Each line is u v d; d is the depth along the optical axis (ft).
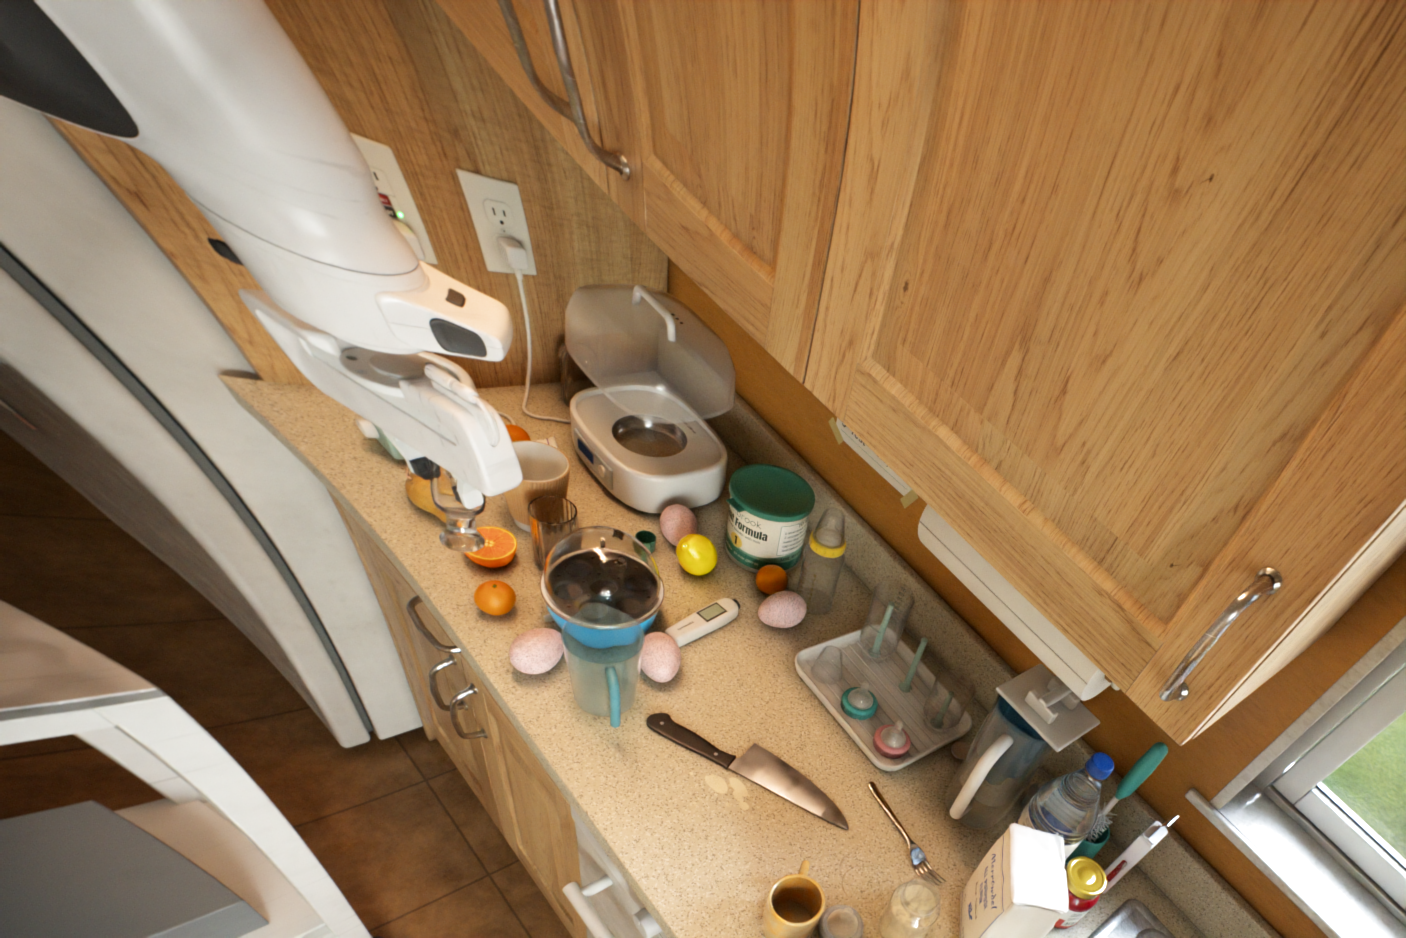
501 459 2.252
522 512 3.915
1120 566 2.206
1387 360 1.551
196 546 4.642
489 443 2.202
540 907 5.821
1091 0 1.691
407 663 5.442
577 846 3.986
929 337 2.310
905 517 4.258
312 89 1.892
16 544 6.404
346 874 5.540
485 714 4.378
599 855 3.729
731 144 2.539
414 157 3.843
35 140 3.603
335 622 5.119
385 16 3.652
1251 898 3.716
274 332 2.304
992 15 1.833
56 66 1.816
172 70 1.810
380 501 3.841
